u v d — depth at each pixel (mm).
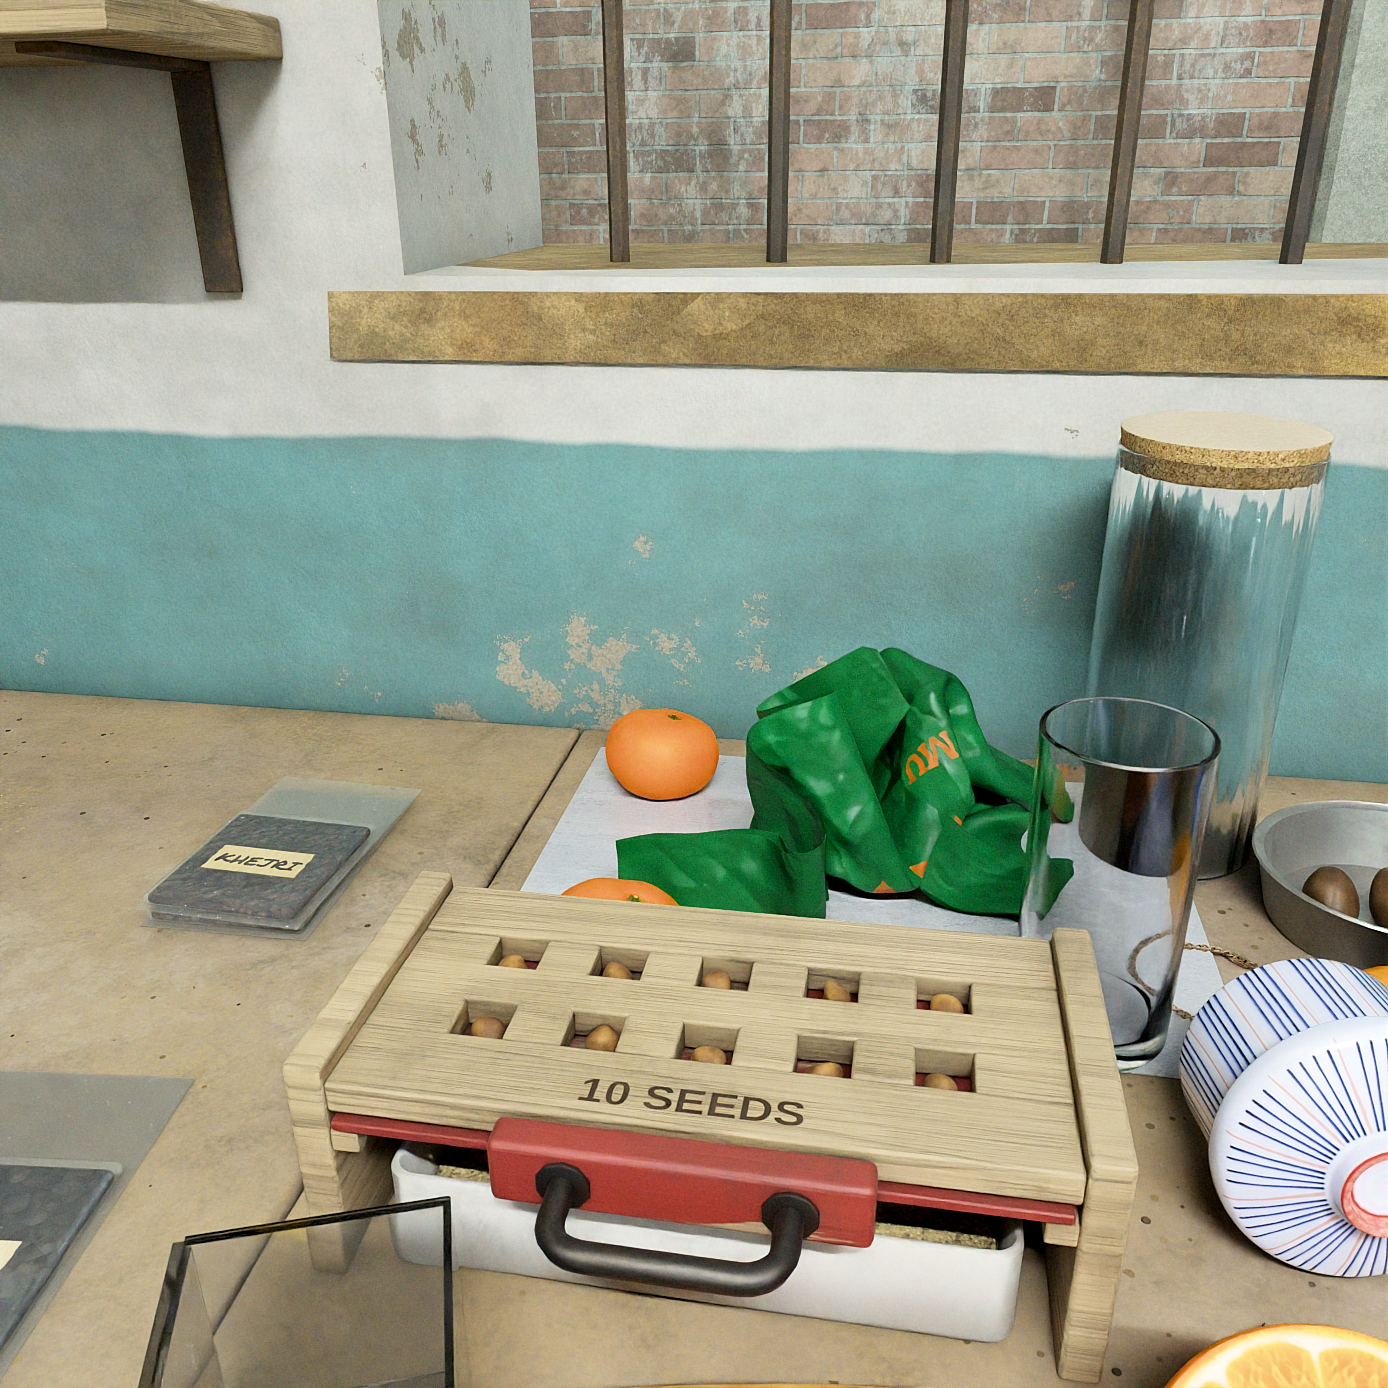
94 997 580
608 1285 423
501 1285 429
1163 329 687
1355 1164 393
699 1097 391
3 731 858
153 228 771
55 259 790
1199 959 597
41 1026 561
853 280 709
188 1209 461
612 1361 401
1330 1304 418
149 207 766
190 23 622
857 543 771
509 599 829
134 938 625
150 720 873
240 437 817
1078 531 743
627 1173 368
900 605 782
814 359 727
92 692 921
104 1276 434
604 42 788
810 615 795
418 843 710
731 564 791
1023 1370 396
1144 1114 502
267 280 771
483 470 796
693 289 727
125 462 839
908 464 746
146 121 745
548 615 829
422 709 876
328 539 835
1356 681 750
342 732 851
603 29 786
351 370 785
